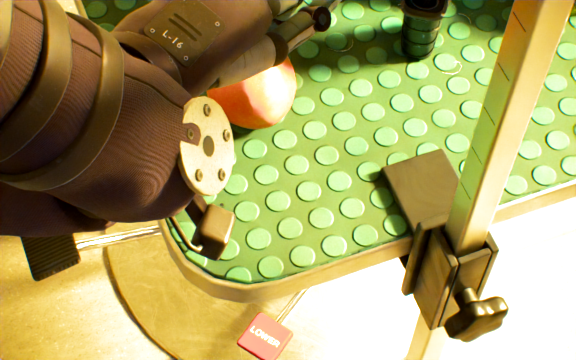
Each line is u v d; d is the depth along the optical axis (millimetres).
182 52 651
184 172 508
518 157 995
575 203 1898
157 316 1759
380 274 1793
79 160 460
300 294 1638
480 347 1761
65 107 440
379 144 999
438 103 1023
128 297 1777
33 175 459
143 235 1628
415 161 980
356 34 1061
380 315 1762
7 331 1757
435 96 1026
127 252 1814
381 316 1762
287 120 1009
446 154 985
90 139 458
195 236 616
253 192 971
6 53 408
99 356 1739
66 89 438
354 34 1061
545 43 684
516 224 1875
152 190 503
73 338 1753
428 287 978
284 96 957
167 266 1796
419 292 1008
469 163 825
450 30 1066
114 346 1748
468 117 1015
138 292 1779
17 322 1765
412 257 968
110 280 1805
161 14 657
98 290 1796
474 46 1057
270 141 998
